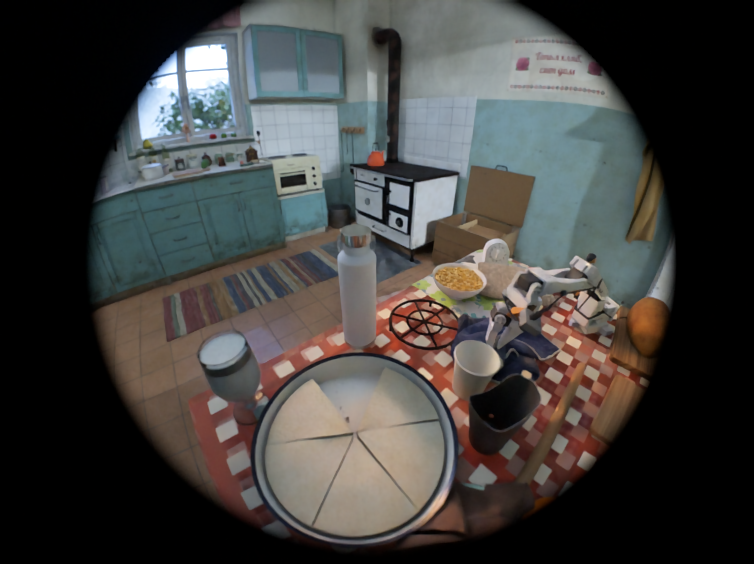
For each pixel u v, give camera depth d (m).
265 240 2.511
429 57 2.198
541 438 0.372
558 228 1.870
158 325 1.628
